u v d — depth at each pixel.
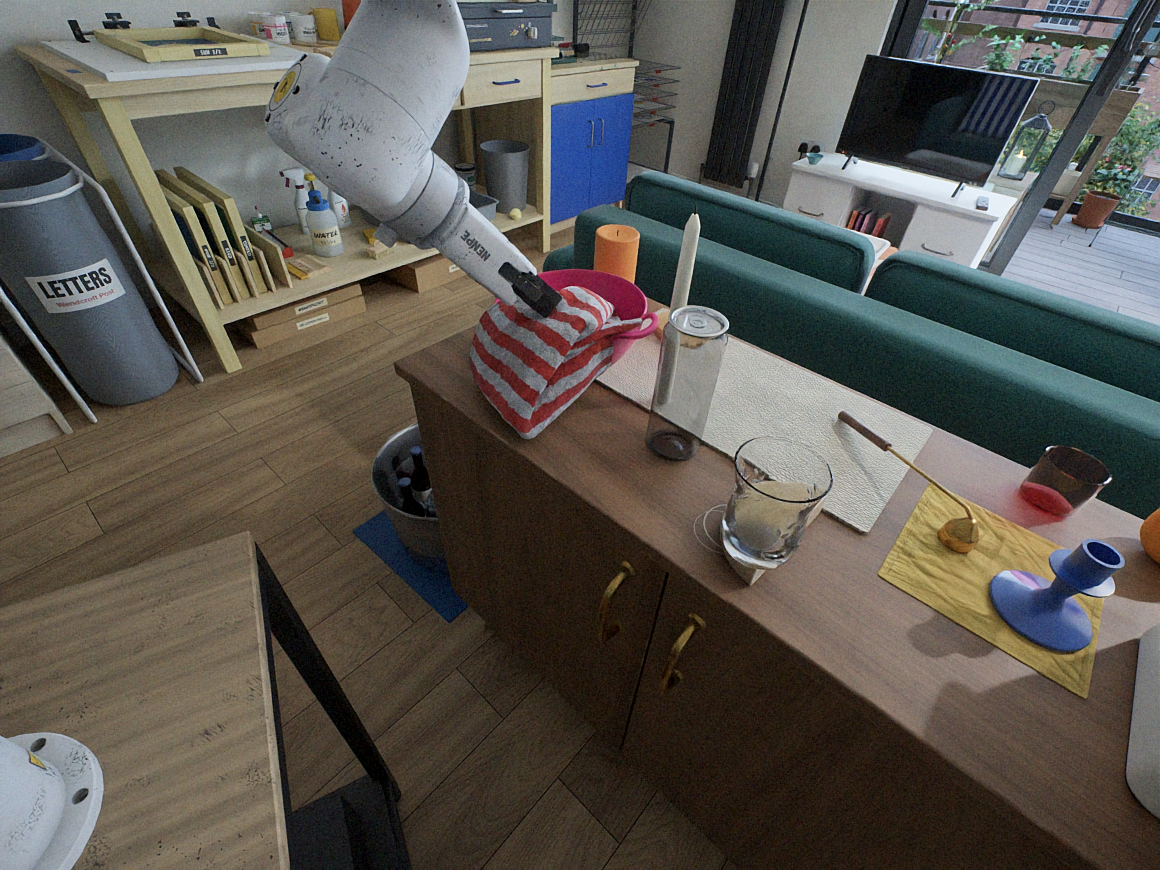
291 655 0.616
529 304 0.605
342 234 2.451
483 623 1.301
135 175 1.518
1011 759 0.410
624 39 3.507
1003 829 0.420
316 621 1.281
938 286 1.038
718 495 0.595
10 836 0.300
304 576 1.368
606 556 0.632
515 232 3.088
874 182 2.667
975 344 0.955
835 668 0.455
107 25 1.703
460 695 1.173
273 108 0.387
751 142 3.255
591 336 0.616
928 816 0.471
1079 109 2.386
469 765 1.075
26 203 1.374
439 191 0.456
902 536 0.566
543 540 0.725
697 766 0.739
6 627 0.429
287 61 1.646
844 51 2.805
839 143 2.823
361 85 0.331
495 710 1.154
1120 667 0.471
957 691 0.447
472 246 0.487
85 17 1.760
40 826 0.318
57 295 1.524
